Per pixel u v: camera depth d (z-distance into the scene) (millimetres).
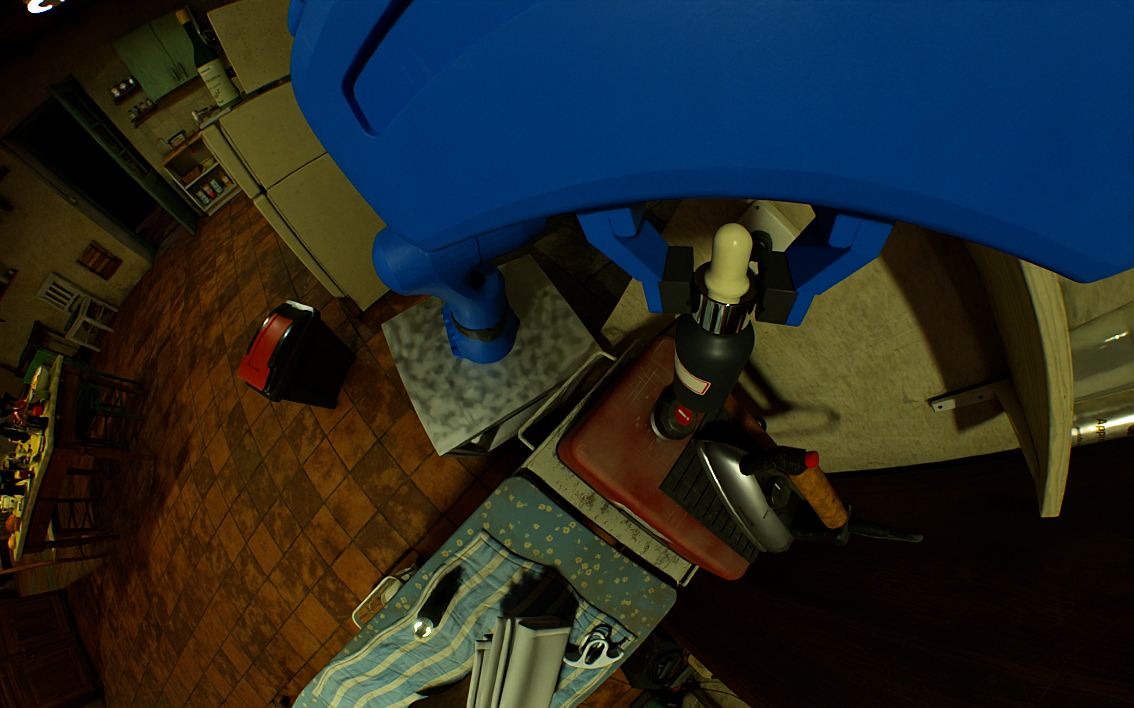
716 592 489
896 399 255
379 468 982
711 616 435
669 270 71
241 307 902
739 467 251
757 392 508
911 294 169
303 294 1088
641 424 298
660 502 273
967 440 153
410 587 261
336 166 507
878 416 298
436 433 510
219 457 628
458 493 1051
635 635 306
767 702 173
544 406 438
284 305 655
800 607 288
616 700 797
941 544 134
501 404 566
